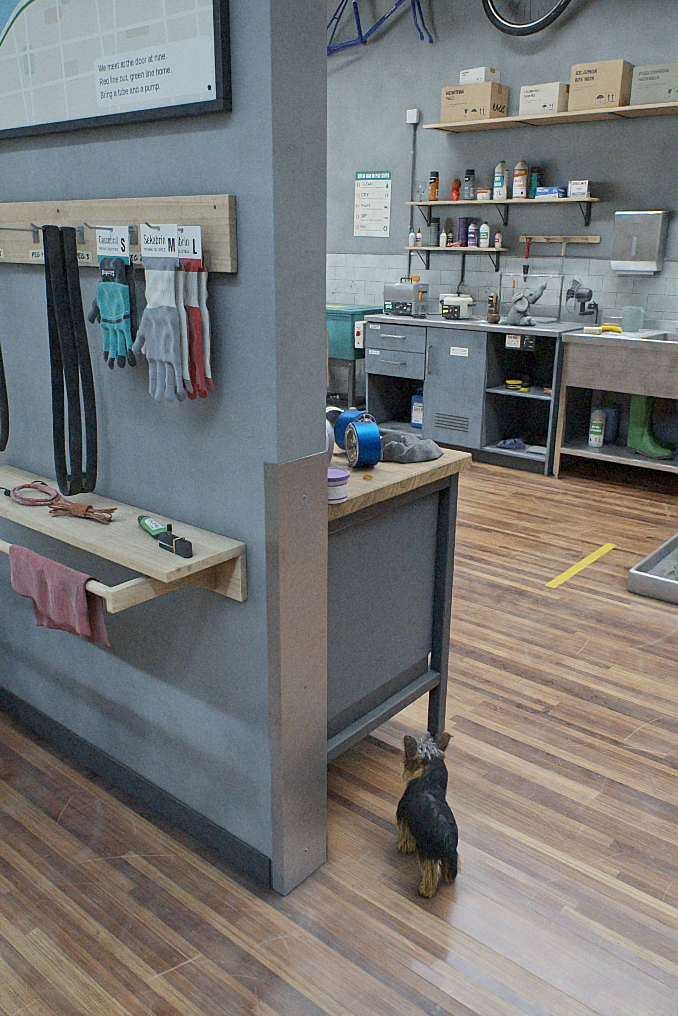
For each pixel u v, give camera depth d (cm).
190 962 165.9
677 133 473.6
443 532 221.6
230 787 186.3
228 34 134.5
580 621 317.1
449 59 551.5
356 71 599.3
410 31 564.7
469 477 509.6
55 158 172.5
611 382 470.1
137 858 193.6
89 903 180.3
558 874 190.0
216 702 182.0
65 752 233.2
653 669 281.9
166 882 186.4
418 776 193.9
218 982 161.5
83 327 172.9
